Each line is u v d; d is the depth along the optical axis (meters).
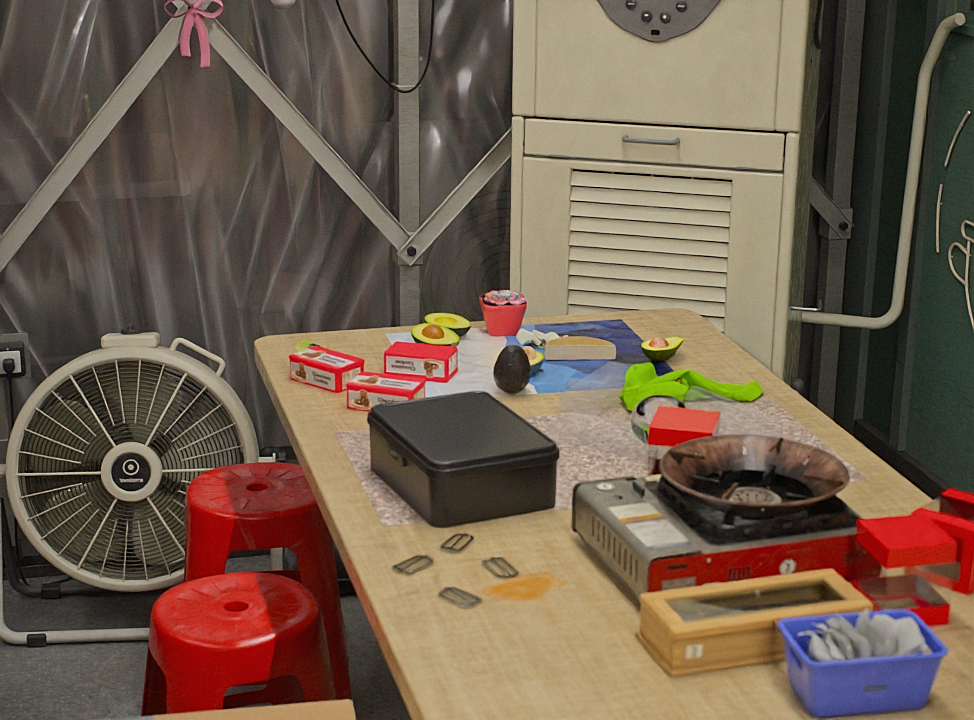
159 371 3.967
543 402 3.316
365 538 2.738
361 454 3.062
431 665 2.360
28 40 5.349
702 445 2.740
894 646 2.231
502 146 4.246
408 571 2.614
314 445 3.102
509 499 2.808
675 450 2.707
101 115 3.994
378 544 2.718
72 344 5.679
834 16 6.312
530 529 2.775
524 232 3.960
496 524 2.792
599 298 3.972
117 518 3.936
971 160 4.022
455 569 2.637
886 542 2.440
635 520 2.582
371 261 5.206
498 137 5.038
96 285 5.637
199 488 3.671
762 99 3.729
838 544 2.551
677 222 3.865
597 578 2.612
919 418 4.350
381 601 2.536
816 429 3.194
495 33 5.692
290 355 3.409
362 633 4.062
